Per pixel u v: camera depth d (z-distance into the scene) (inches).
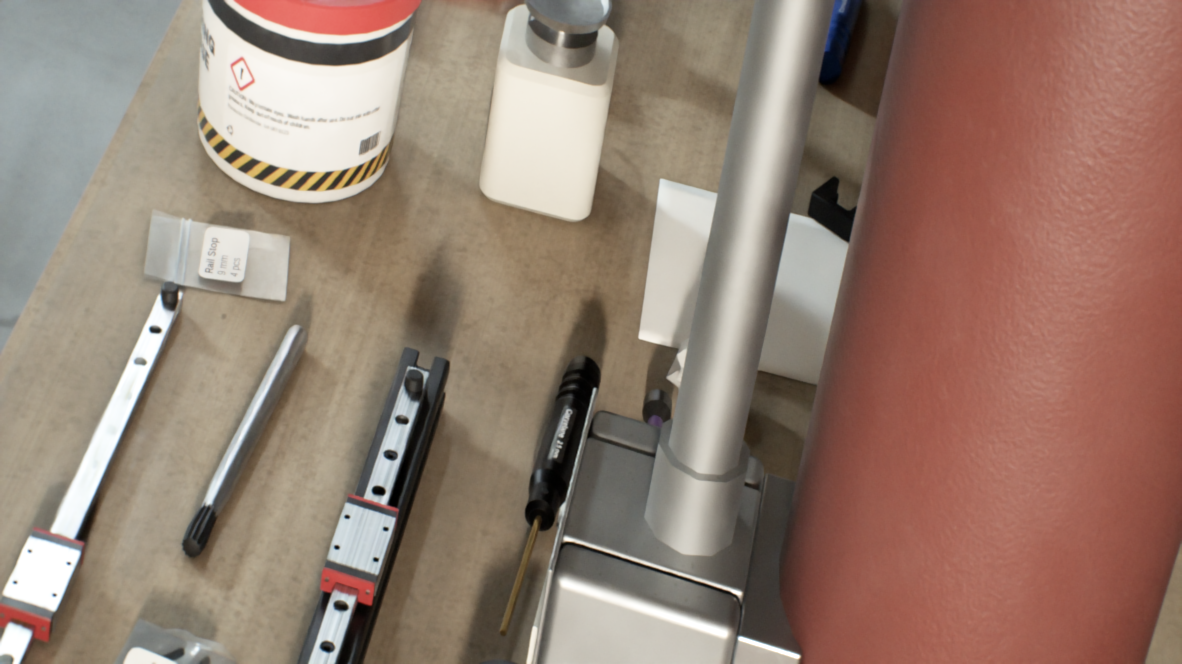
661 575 27.16
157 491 44.35
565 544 27.32
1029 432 24.64
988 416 24.70
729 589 27.23
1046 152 23.53
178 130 51.26
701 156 53.96
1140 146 23.34
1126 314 24.08
